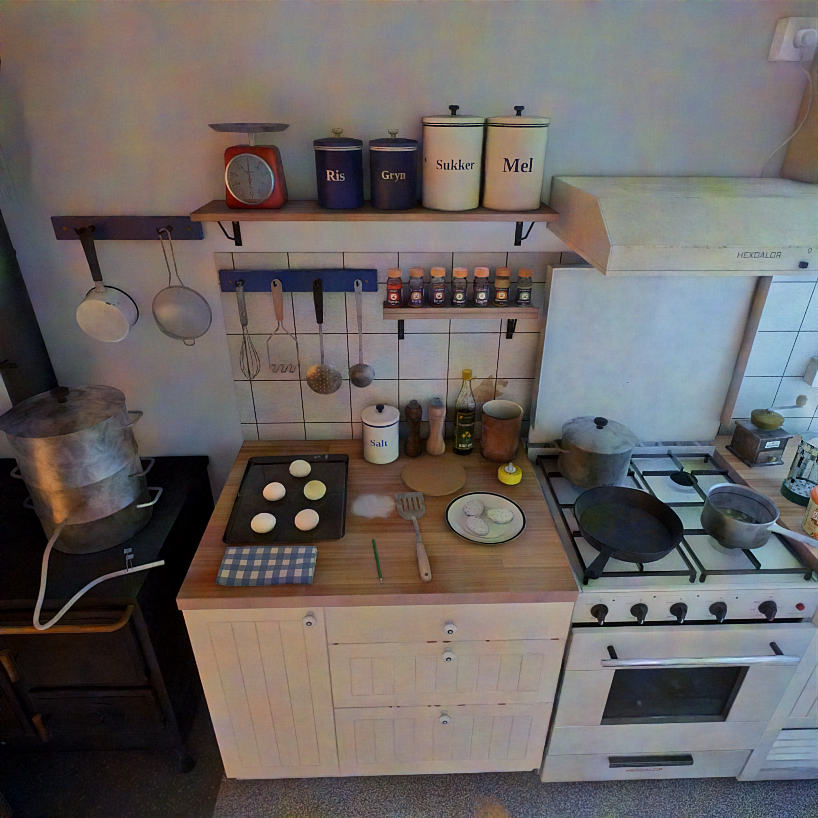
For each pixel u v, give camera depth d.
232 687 1.402
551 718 1.548
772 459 1.672
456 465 1.677
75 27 1.277
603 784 1.689
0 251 1.363
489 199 1.350
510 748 1.567
